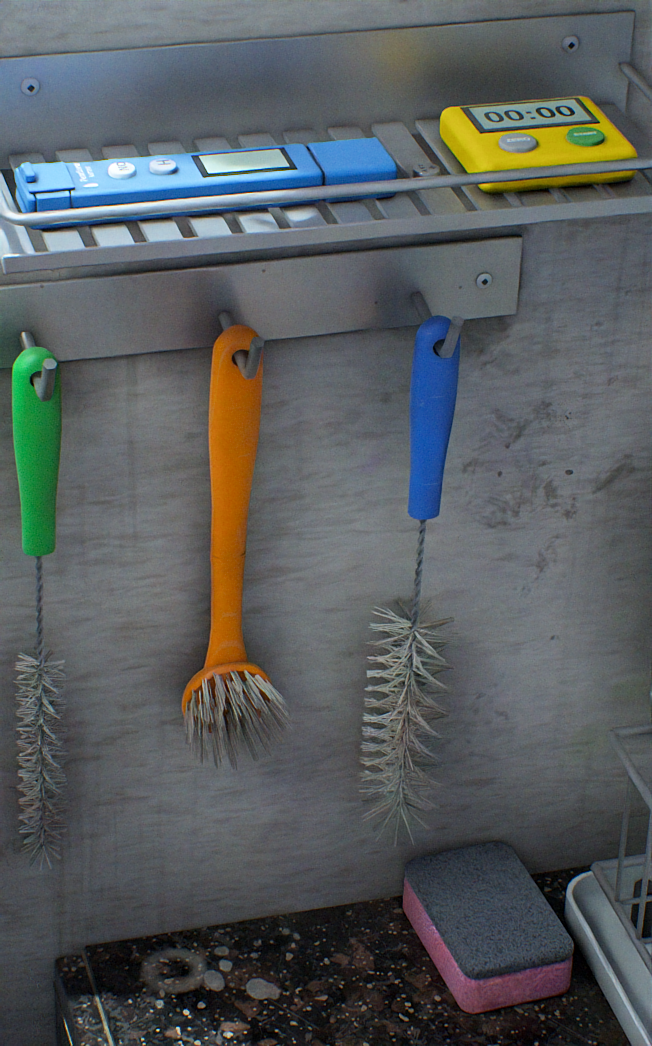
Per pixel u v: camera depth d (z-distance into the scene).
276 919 1.419
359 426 1.282
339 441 1.283
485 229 1.245
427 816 1.419
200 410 1.252
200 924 1.413
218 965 1.387
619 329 1.295
